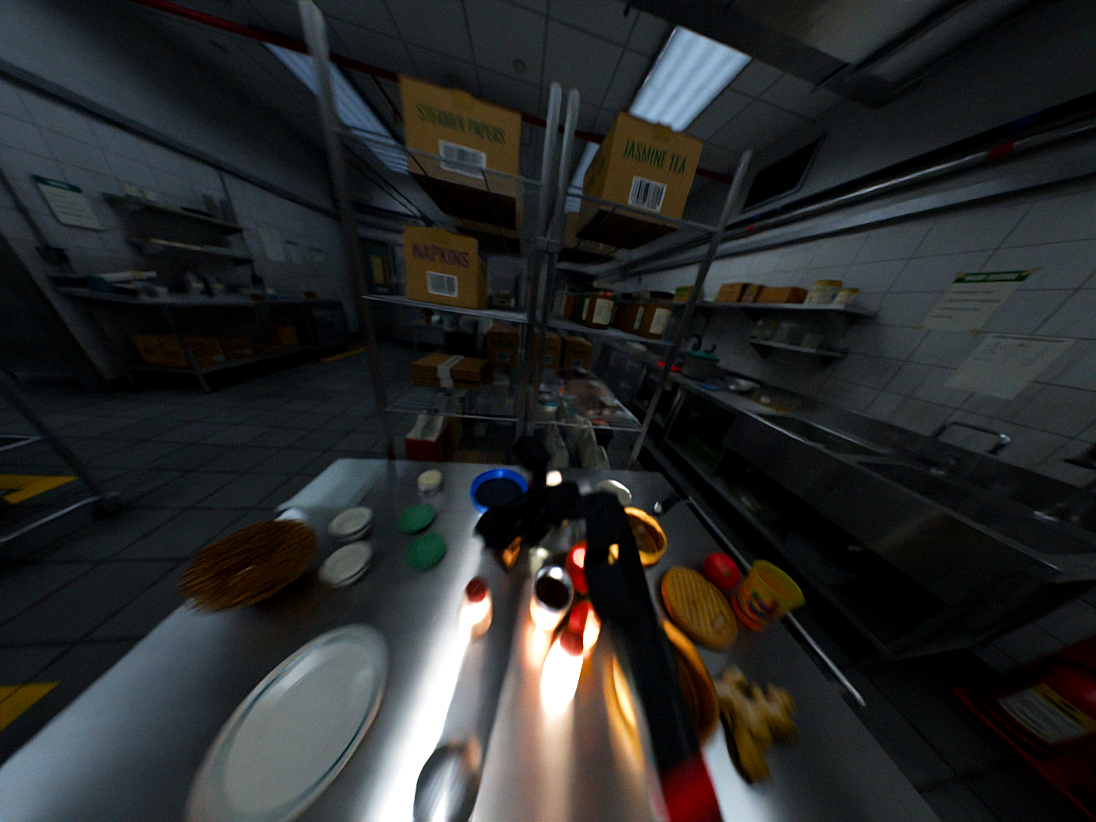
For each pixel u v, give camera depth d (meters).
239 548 0.380
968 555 0.873
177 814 0.255
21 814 0.243
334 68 2.261
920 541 0.976
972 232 1.274
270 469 1.644
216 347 2.457
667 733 0.172
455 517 0.638
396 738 0.317
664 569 0.595
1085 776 0.911
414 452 0.917
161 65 2.289
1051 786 0.877
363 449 1.978
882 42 1.184
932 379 1.357
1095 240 0.997
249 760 0.285
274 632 0.389
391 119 2.937
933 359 1.359
